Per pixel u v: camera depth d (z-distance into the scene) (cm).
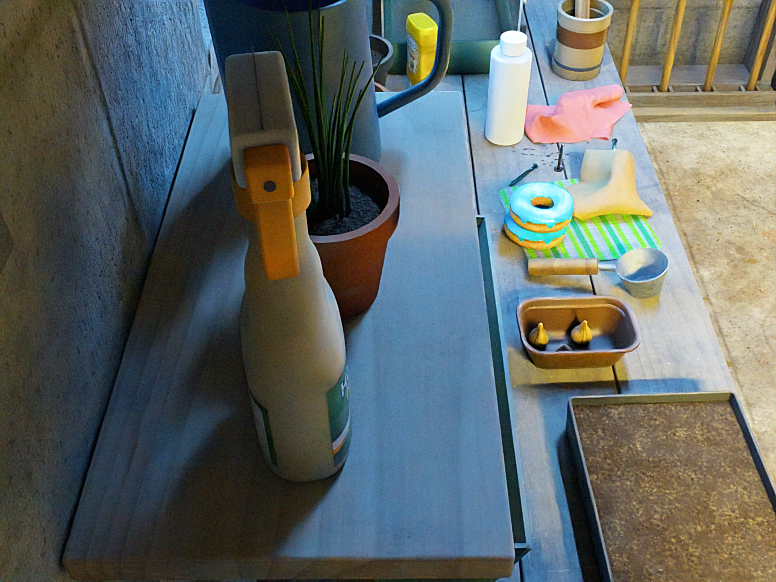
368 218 50.7
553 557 90.4
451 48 158.0
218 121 70.6
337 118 48.1
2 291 37.7
